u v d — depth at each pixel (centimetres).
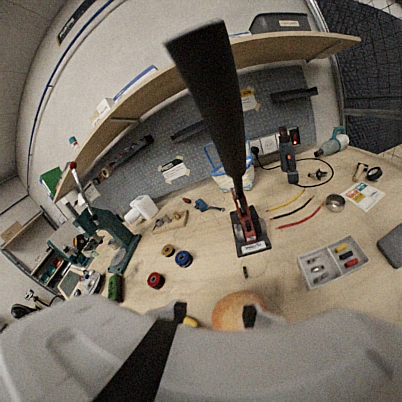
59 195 61.4
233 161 9.2
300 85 31.9
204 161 62.6
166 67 22.4
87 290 30.3
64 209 106.4
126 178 71.6
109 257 51.9
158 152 63.9
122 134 57.8
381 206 10.9
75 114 46.8
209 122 5.8
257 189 46.5
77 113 46.7
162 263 36.0
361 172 19.3
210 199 56.6
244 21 17.9
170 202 74.7
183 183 71.0
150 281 28.2
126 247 49.2
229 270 25.6
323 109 36.5
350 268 10.3
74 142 46.7
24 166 69.9
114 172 69.6
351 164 26.5
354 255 11.1
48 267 104.0
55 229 147.3
